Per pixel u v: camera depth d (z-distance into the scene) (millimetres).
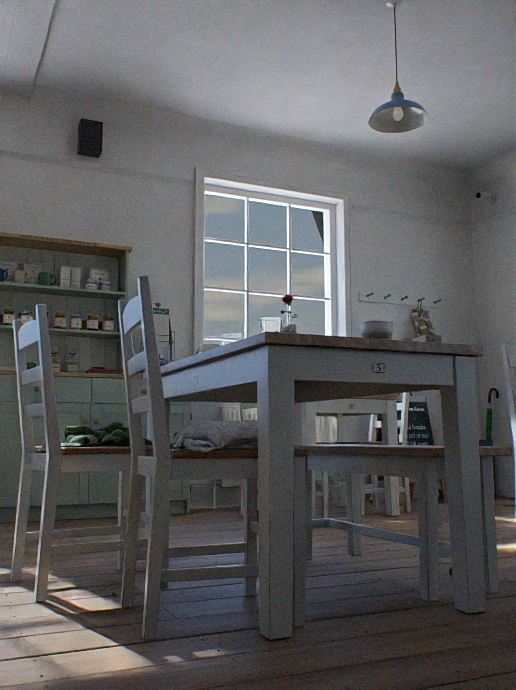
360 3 3709
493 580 2161
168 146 5041
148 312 1765
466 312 6025
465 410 1970
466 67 4354
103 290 4503
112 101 4779
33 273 4460
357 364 1850
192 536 3412
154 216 4930
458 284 6026
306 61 4281
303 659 1520
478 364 5998
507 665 1480
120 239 4805
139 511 2023
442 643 1637
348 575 2445
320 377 1799
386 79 4498
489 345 5889
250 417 4922
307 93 4679
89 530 2502
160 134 5024
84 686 1357
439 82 4537
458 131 5265
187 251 5003
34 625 1798
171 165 5033
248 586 2126
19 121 4614
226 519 4114
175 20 3858
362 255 5640
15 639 1676
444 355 1973
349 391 2582
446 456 1998
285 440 1729
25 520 2374
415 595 2133
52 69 4369
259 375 1783
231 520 4065
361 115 5001
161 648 1603
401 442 4531
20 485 2388
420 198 5965
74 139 4755
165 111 4929
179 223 5004
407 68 4364
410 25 3908
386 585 2279
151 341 1758
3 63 4250
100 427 2432
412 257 5851
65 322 4410
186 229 5021
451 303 5967
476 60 4273
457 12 3789
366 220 5699
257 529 2081
